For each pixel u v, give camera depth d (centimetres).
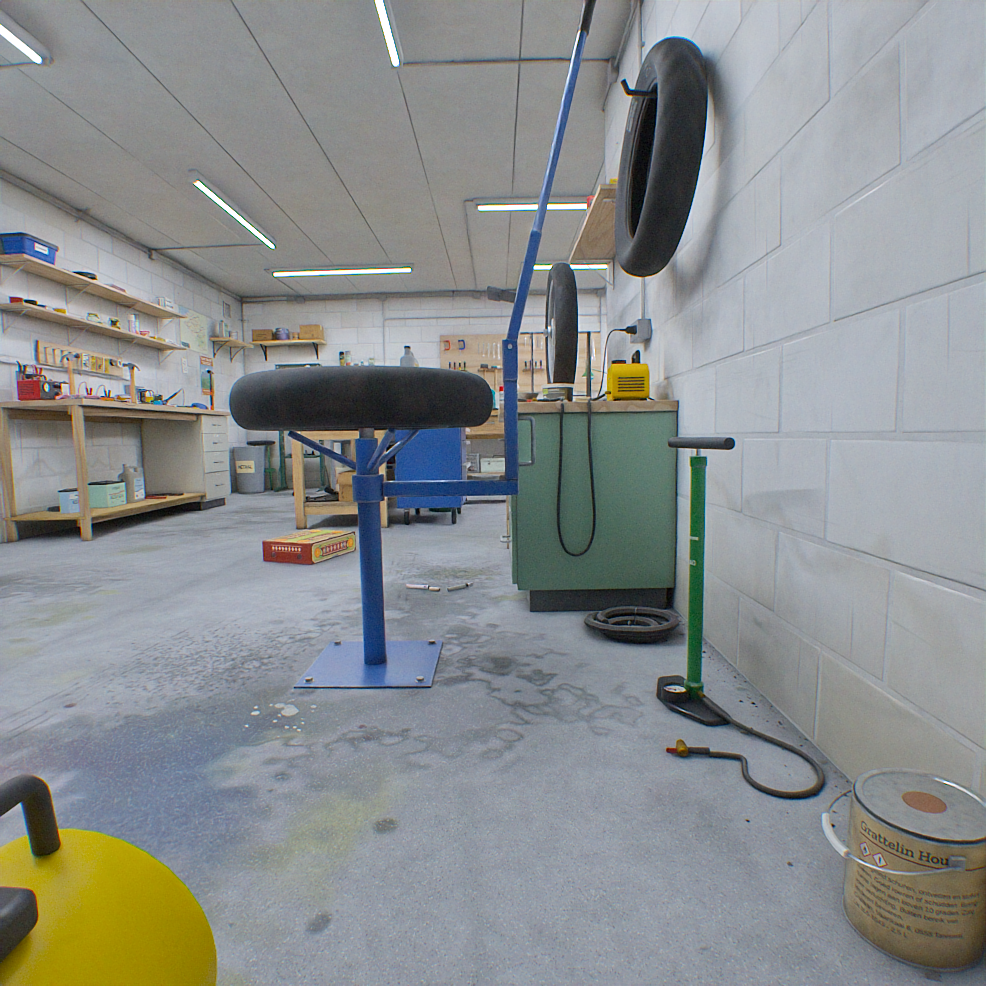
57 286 429.5
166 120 328.9
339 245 564.4
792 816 94.3
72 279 423.4
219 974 66.8
